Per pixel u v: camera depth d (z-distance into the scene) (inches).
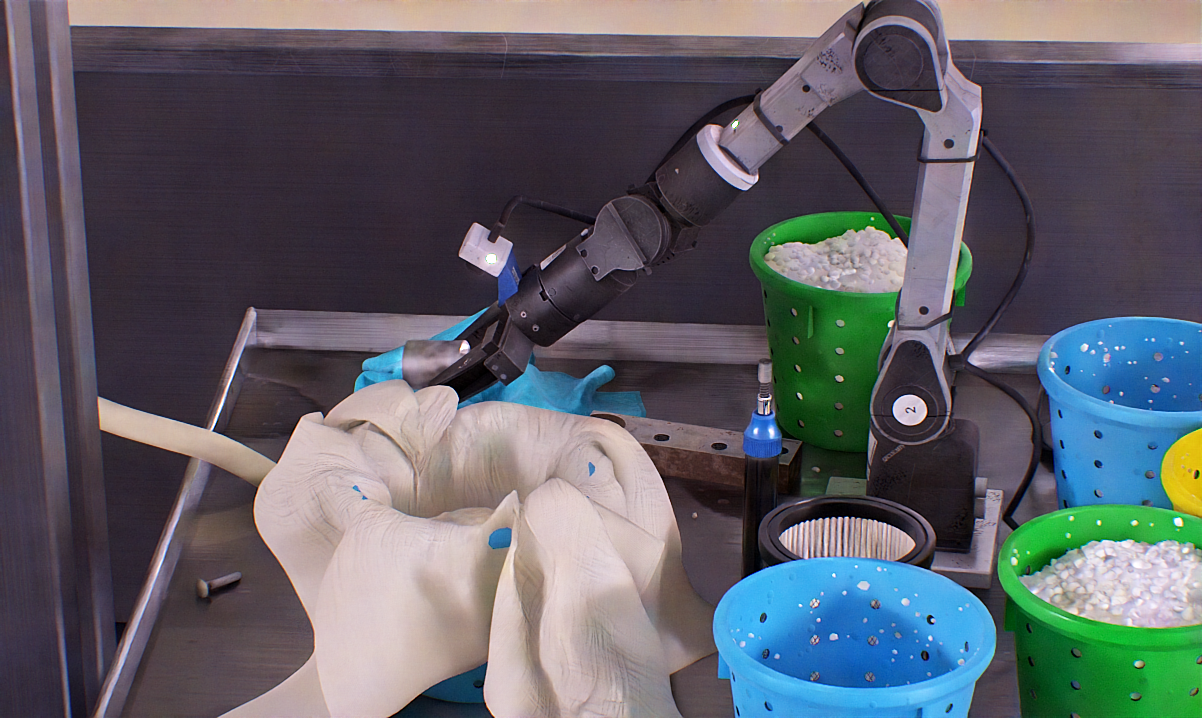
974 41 139.61
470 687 91.70
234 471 103.30
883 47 92.80
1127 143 138.99
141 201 142.74
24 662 95.17
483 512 94.02
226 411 108.43
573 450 93.25
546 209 99.11
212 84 140.21
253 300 144.48
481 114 140.10
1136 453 96.80
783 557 90.89
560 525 87.45
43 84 92.37
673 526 94.84
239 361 111.06
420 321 114.26
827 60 94.02
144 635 94.80
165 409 147.05
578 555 87.52
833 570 87.21
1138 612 85.68
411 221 142.42
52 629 94.64
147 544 150.08
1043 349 99.84
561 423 94.33
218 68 139.71
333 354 113.76
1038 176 139.86
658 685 88.10
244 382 111.56
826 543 94.60
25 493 92.76
